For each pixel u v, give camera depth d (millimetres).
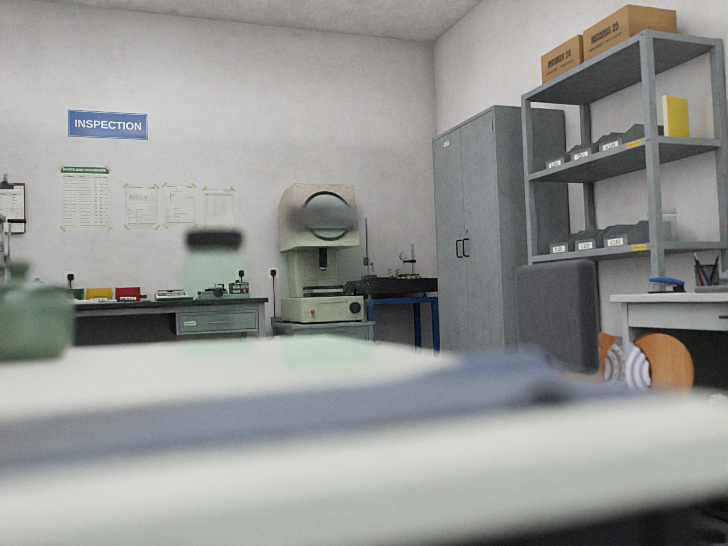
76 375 476
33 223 4245
